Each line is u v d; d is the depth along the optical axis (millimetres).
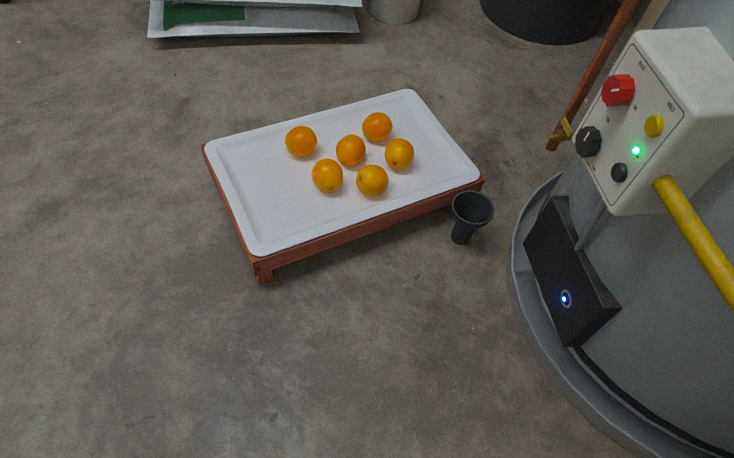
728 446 798
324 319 987
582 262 812
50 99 1269
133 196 1120
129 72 1352
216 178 1041
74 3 1499
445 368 951
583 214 825
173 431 849
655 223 671
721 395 721
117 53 1391
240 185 1039
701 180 589
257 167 1074
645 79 558
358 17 1590
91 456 820
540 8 1501
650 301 718
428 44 1539
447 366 953
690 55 549
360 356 950
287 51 1462
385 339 973
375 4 1550
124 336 936
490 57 1527
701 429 796
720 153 551
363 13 1605
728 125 515
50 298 967
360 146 1060
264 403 887
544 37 1568
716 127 515
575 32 1562
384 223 1047
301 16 1441
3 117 1220
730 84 523
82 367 898
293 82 1387
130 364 907
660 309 711
